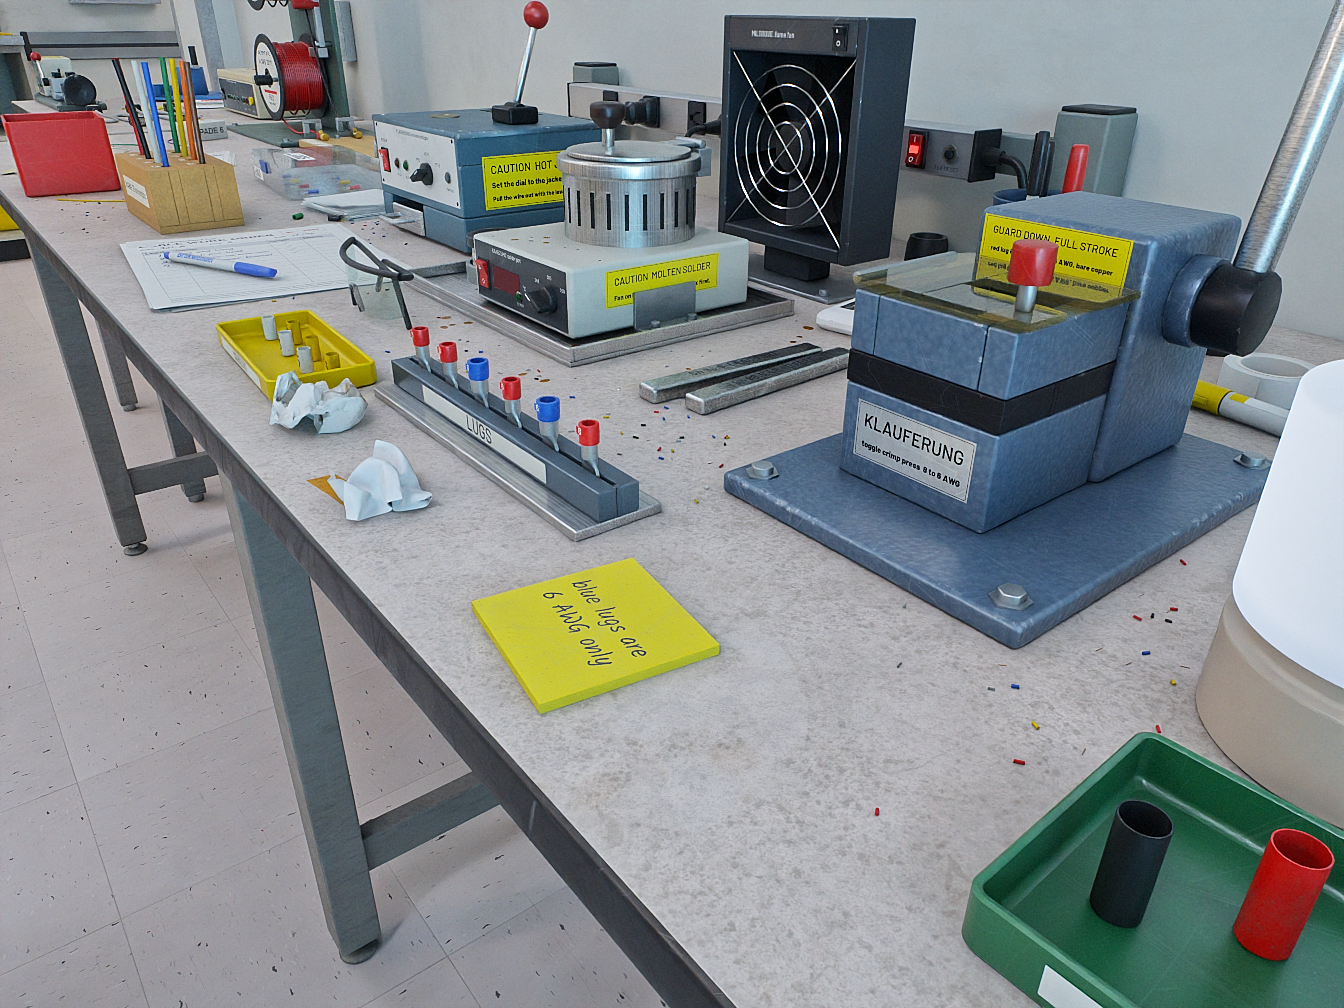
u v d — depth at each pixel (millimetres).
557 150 973
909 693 355
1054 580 404
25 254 4276
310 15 1778
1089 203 499
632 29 1320
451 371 570
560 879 1278
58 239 1009
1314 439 282
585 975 1152
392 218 1075
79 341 1793
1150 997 244
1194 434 577
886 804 306
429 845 1327
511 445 508
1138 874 251
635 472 521
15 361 3073
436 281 858
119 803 1389
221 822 1360
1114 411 466
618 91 1220
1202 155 795
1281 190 426
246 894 1251
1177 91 796
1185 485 487
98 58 4600
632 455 541
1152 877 252
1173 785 304
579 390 631
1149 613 405
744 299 796
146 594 1878
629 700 350
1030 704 351
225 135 1763
